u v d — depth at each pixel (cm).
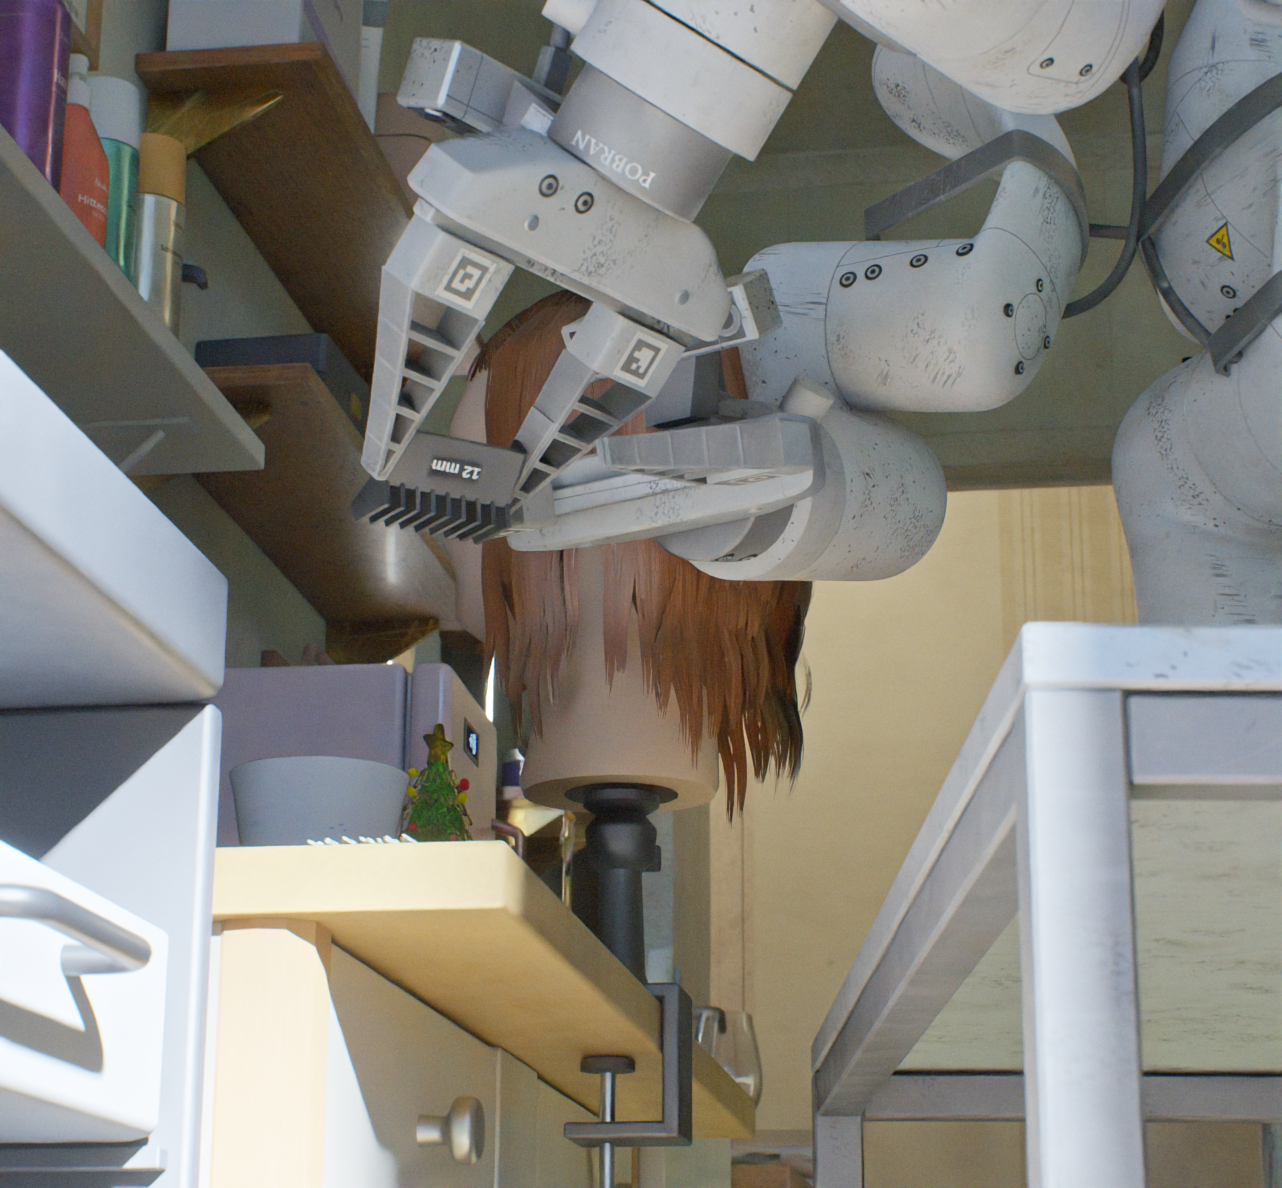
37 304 162.4
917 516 122.0
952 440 452.8
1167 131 140.2
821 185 469.6
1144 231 137.8
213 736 98.9
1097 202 462.2
